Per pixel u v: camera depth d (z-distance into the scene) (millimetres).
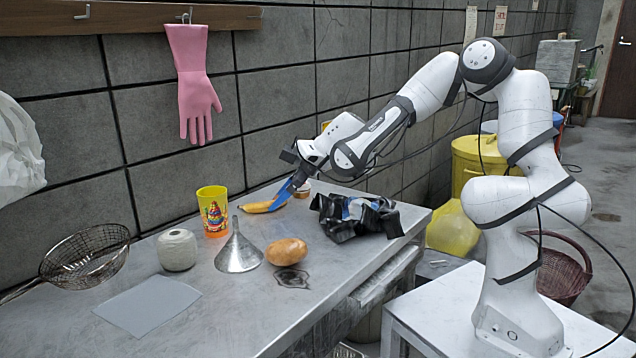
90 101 957
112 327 782
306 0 1456
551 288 2160
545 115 875
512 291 919
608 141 4703
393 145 2225
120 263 952
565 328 997
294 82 1495
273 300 846
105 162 1013
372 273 1019
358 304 993
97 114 975
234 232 960
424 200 2753
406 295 1132
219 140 1294
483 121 3437
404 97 1020
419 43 2217
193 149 1217
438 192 2935
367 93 1906
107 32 940
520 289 914
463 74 942
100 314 816
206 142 1241
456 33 2590
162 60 1076
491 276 946
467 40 2737
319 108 1644
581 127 5340
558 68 3744
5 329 785
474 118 3231
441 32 2413
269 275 932
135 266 982
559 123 3263
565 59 3691
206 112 1138
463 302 1098
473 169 2510
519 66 3995
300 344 823
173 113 1133
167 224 1200
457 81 1005
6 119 775
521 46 3896
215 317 801
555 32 5011
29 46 842
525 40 3966
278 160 1515
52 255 961
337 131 1129
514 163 901
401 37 2048
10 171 781
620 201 3161
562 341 916
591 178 3630
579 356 913
